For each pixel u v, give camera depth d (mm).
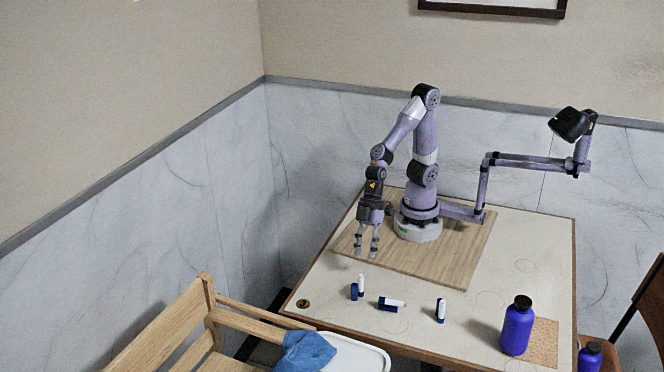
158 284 1480
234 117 1712
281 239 2216
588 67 1429
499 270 1434
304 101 1837
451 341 1215
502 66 1518
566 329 1237
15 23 933
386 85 1688
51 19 1002
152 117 1333
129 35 1206
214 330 1389
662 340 1330
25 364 1085
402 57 1621
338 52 1696
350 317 1291
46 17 991
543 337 1213
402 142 1767
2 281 1001
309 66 1762
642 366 1834
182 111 1446
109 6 1133
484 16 1469
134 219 1336
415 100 1341
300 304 1334
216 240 1741
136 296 1397
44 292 1102
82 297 1210
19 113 974
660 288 1387
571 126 1164
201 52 1479
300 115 1872
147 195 1368
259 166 1940
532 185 1662
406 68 1634
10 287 1020
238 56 1668
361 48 1659
